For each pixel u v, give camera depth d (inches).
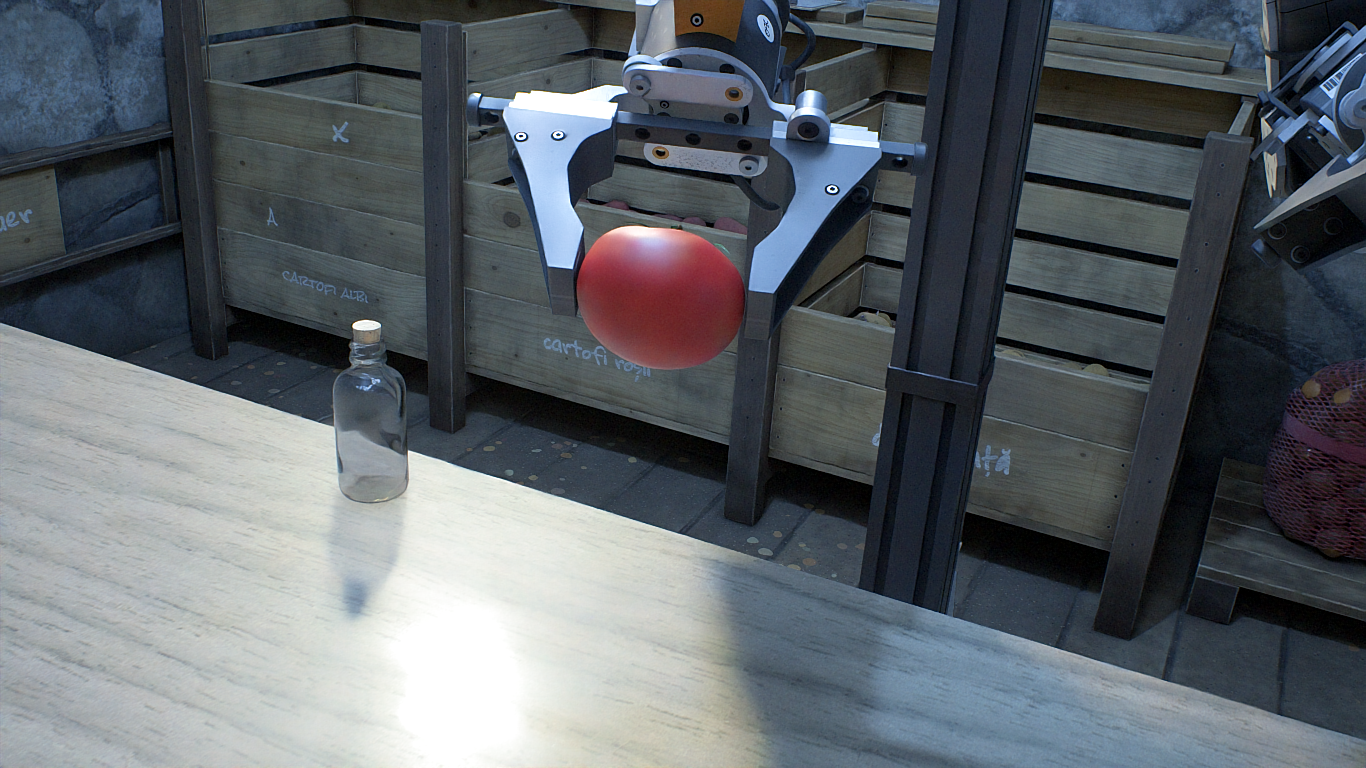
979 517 90.10
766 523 87.62
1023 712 21.80
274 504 26.92
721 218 98.79
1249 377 91.25
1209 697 22.46
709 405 87.28
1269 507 83.23
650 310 15.87
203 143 100.86
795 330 82.11
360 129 93.55
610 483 91.73
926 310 32.21
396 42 113.03
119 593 23.48
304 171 97.66
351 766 19.57
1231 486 88.58
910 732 21.14
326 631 22.81
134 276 106.73
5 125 92.12
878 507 34.87
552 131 18.15
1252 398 91.68
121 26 99.25
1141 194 90.52
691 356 16.46
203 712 20.51
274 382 104.46
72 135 97.58
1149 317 93.20
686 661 22.64
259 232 102.35
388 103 115.86
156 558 24.68
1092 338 92.47
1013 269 93.52
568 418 101.40
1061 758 20.71
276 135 97.78
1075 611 79.47
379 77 115.31
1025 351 95.70
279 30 114.74
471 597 24.12
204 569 24.43
